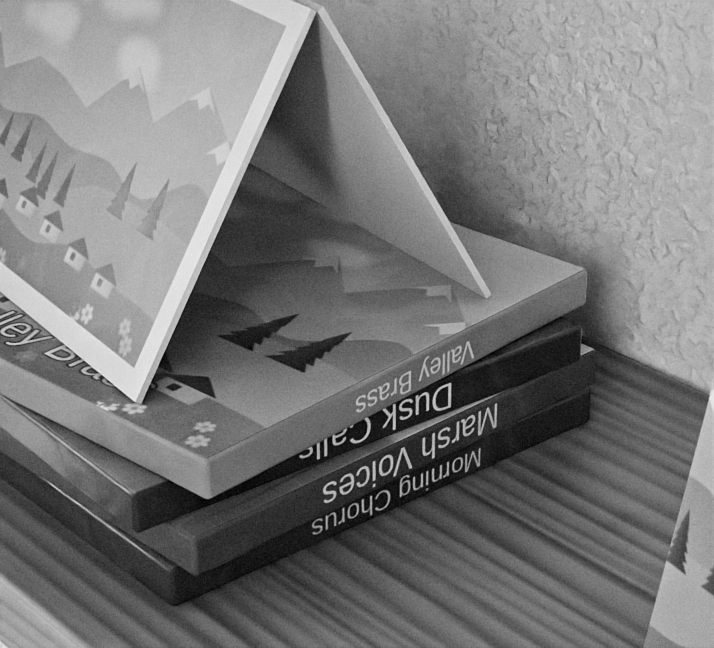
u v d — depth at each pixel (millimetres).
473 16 527
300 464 420
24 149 464
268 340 434
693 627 358
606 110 498
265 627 403
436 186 560
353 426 426
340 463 424
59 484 432
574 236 521
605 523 438
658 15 474
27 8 480
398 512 443
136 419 402
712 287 487
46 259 445
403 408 434
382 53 561
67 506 434
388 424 432
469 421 447
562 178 518
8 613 422
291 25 399
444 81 544
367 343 432
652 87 483
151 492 396
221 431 397
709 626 355
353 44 571
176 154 417
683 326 499
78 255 436
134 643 398
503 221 542
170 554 405
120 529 419
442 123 550
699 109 473
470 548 429
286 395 410
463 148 546
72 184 445
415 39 548
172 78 426
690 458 464
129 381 410
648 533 434
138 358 410
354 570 422
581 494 449
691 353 500
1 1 490
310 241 484
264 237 486
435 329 438
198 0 425
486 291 452
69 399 413
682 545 360
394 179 440
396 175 437
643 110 488
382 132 422
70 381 417
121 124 436
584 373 472
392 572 421
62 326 434
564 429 474
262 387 414
